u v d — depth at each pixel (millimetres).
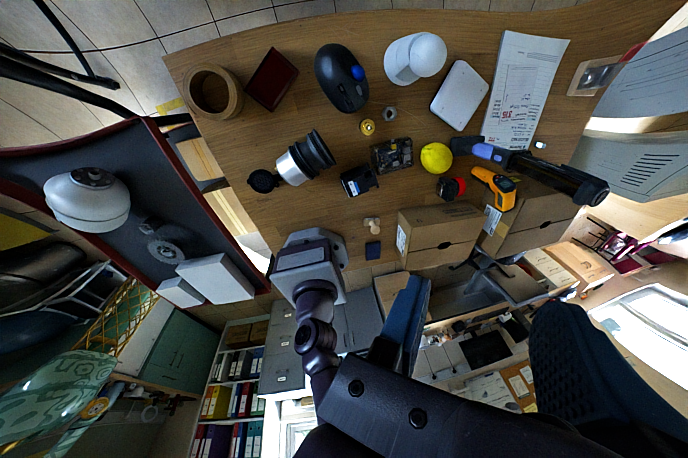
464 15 272
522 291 1385
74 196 275
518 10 724
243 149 389
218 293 659
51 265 1034
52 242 1108
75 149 308
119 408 1341
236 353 1952
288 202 499
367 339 1756
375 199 540
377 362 57
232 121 348
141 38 606
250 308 2185
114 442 1256
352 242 641
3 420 551
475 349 1730
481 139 421
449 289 2568
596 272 1957
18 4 548
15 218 939
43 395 595
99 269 1181
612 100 749
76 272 1228
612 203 1659
